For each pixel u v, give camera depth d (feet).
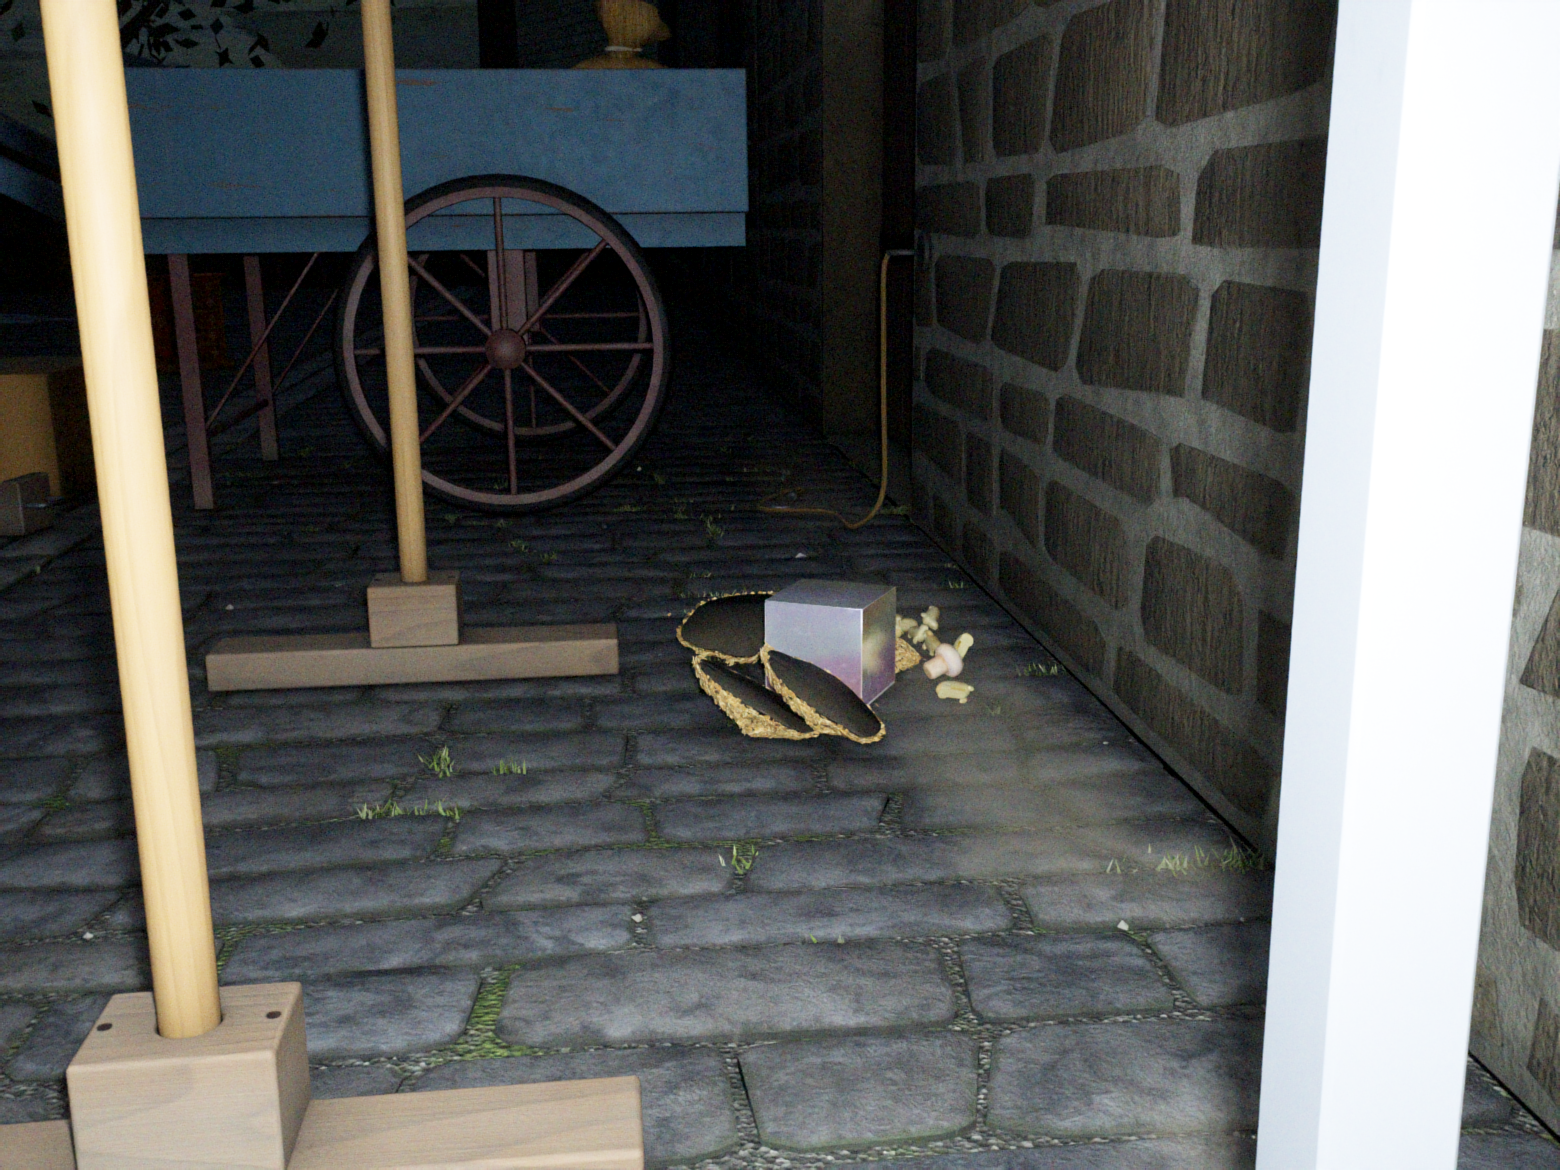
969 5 6.436
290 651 5.201
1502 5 0.924
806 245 11.755
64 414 8.766
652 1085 2.835
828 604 4.922
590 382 15.018
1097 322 4.918
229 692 5.265
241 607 6.391
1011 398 5.981
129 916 3.546
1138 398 4.590
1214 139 3.968
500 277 7.959
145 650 2.202
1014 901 3.628
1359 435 1.001
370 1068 2.907
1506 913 2.790
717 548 7.426
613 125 8.037
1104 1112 2.746
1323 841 1.073
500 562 7.157
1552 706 2.631
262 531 7.965
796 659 4.833
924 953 3.340
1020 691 5.146
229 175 7.868
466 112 7.935
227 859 3.860
